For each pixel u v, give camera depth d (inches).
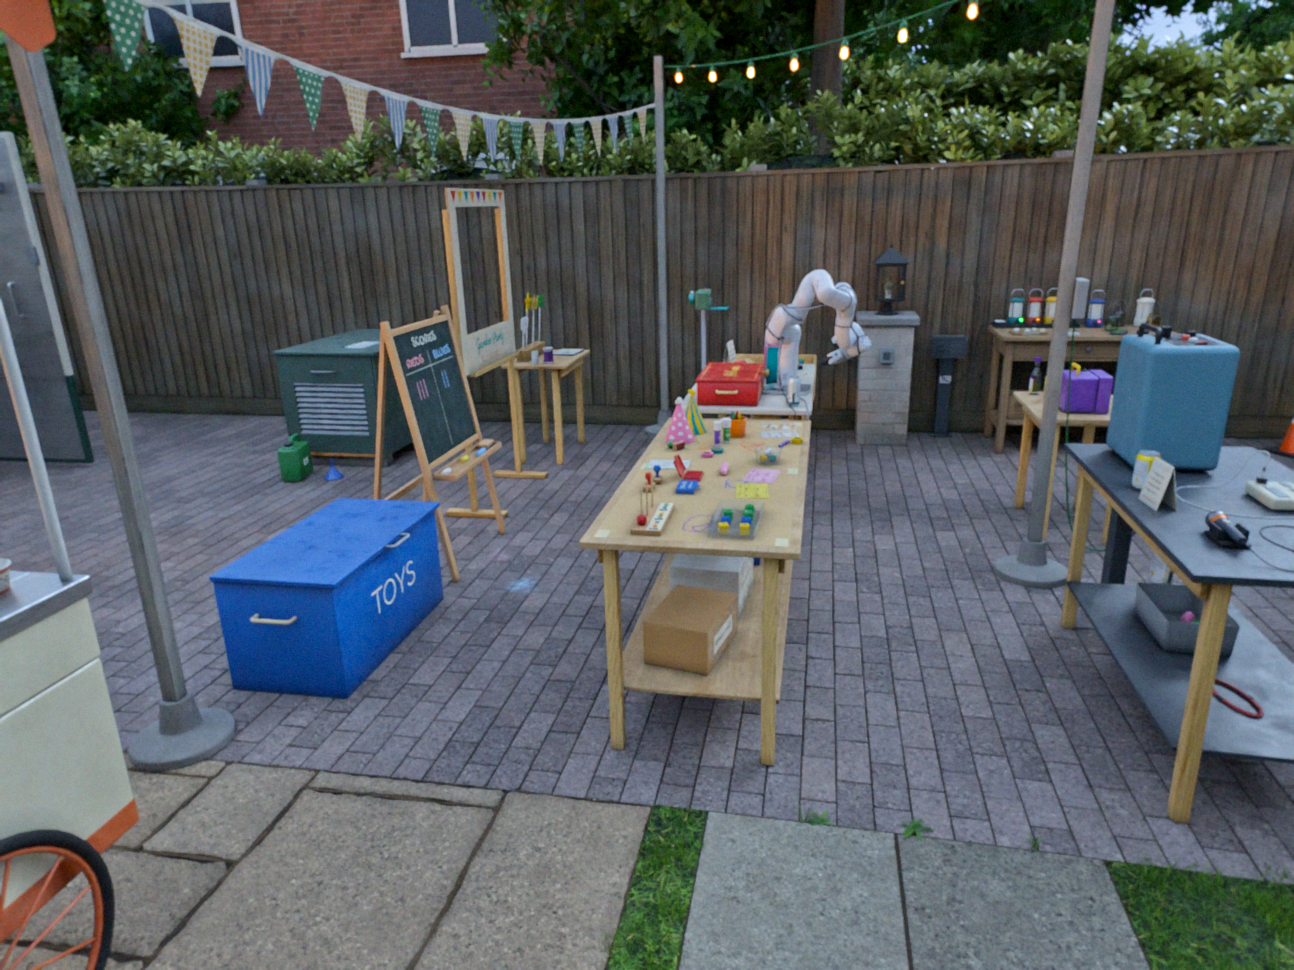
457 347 165.80
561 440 220.07
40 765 67.88
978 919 79.72
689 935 78.53
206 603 148.66
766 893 83.00
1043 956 75.92
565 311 254.26
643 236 243.17
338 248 262.18
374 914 82.26
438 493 203.09
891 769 100.59
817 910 80.94
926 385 240.38
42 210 277.82
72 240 90.36
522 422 220.98
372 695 118.78
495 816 94.55
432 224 254.20
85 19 385.69
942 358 233.45
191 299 277.10
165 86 435.96
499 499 197.09
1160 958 75.82
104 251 278.16
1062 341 137.84
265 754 106.81
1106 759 101.75
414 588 136.23
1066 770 99.97
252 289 271.86
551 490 202.48
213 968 77.34
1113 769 100.00
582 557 163.19
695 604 111.56
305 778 102.09
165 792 100.61
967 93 441.71
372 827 93.65
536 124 171.13
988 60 634.77
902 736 106.71
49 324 219.26
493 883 85.38
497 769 102.45
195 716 108.57
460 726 111.24
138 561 101.46
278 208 261.75
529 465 222.62
